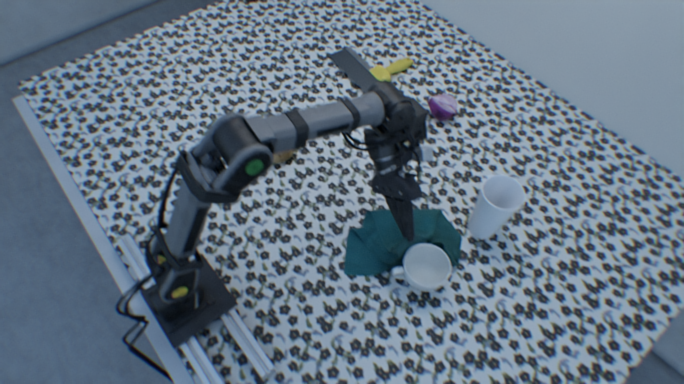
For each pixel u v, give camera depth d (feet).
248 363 2.726
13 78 7.808
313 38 4.498
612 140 3.847
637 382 5.260
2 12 7.475
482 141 3.794
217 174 2.139
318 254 3.153
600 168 3.668
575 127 3.919
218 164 2.206
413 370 2.732
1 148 6.931
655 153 3.708
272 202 3.385
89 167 3.516
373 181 2.879
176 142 3.686
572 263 3.173
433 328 2.882
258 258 3.121
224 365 2.715
